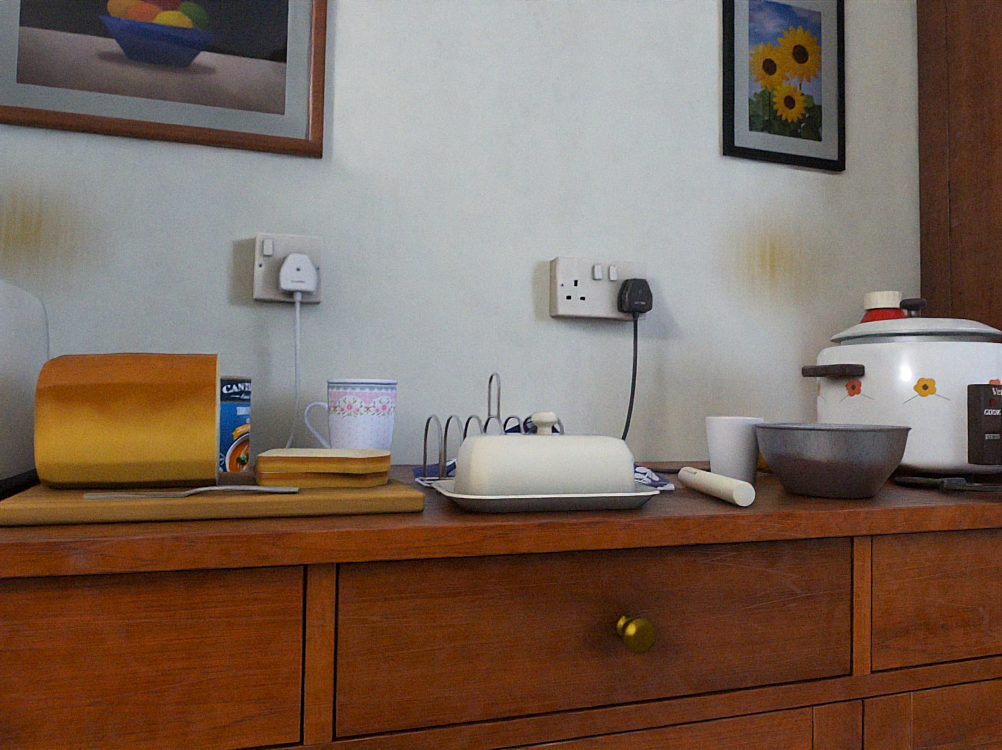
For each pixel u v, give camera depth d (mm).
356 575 521
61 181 897
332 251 995
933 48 1275
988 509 683
